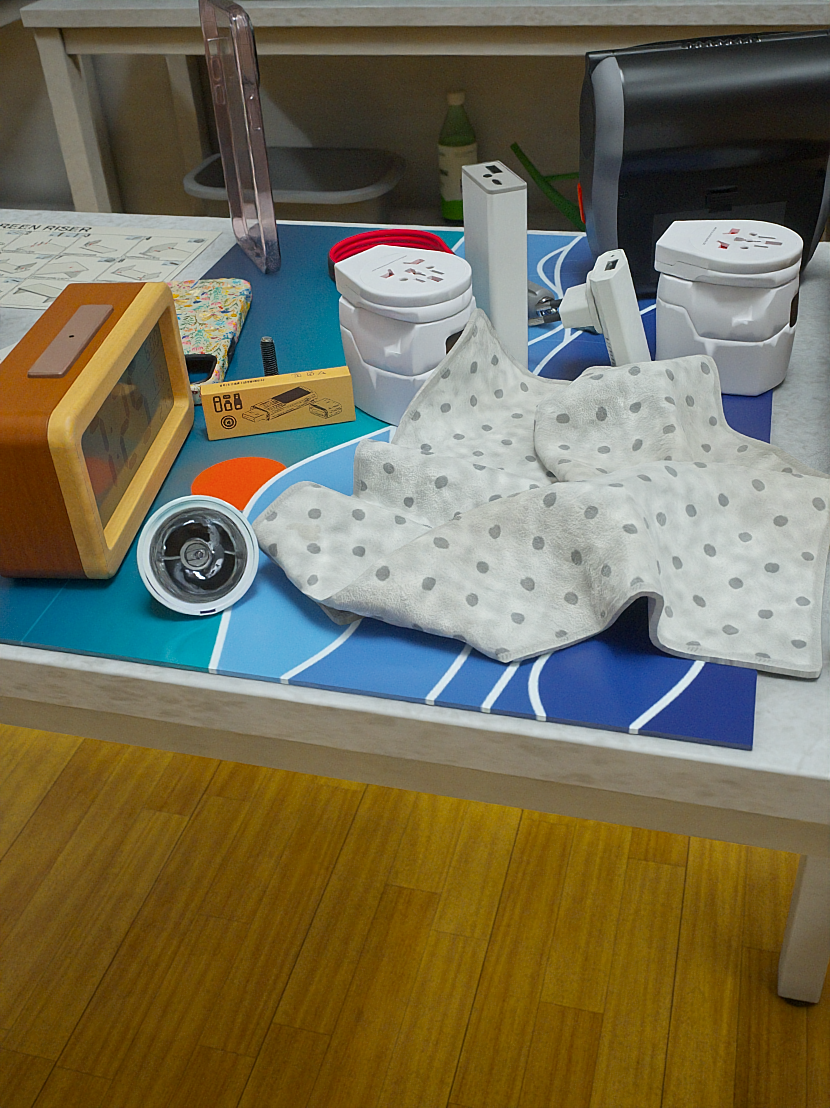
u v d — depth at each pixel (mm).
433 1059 1162
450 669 454
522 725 431
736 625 460
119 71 2127
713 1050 1153
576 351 669
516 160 2032
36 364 500
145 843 1409
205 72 2086
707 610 466
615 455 550
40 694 490
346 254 801
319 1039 1187
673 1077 1133
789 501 498
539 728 429
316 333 709
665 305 608
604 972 1230
